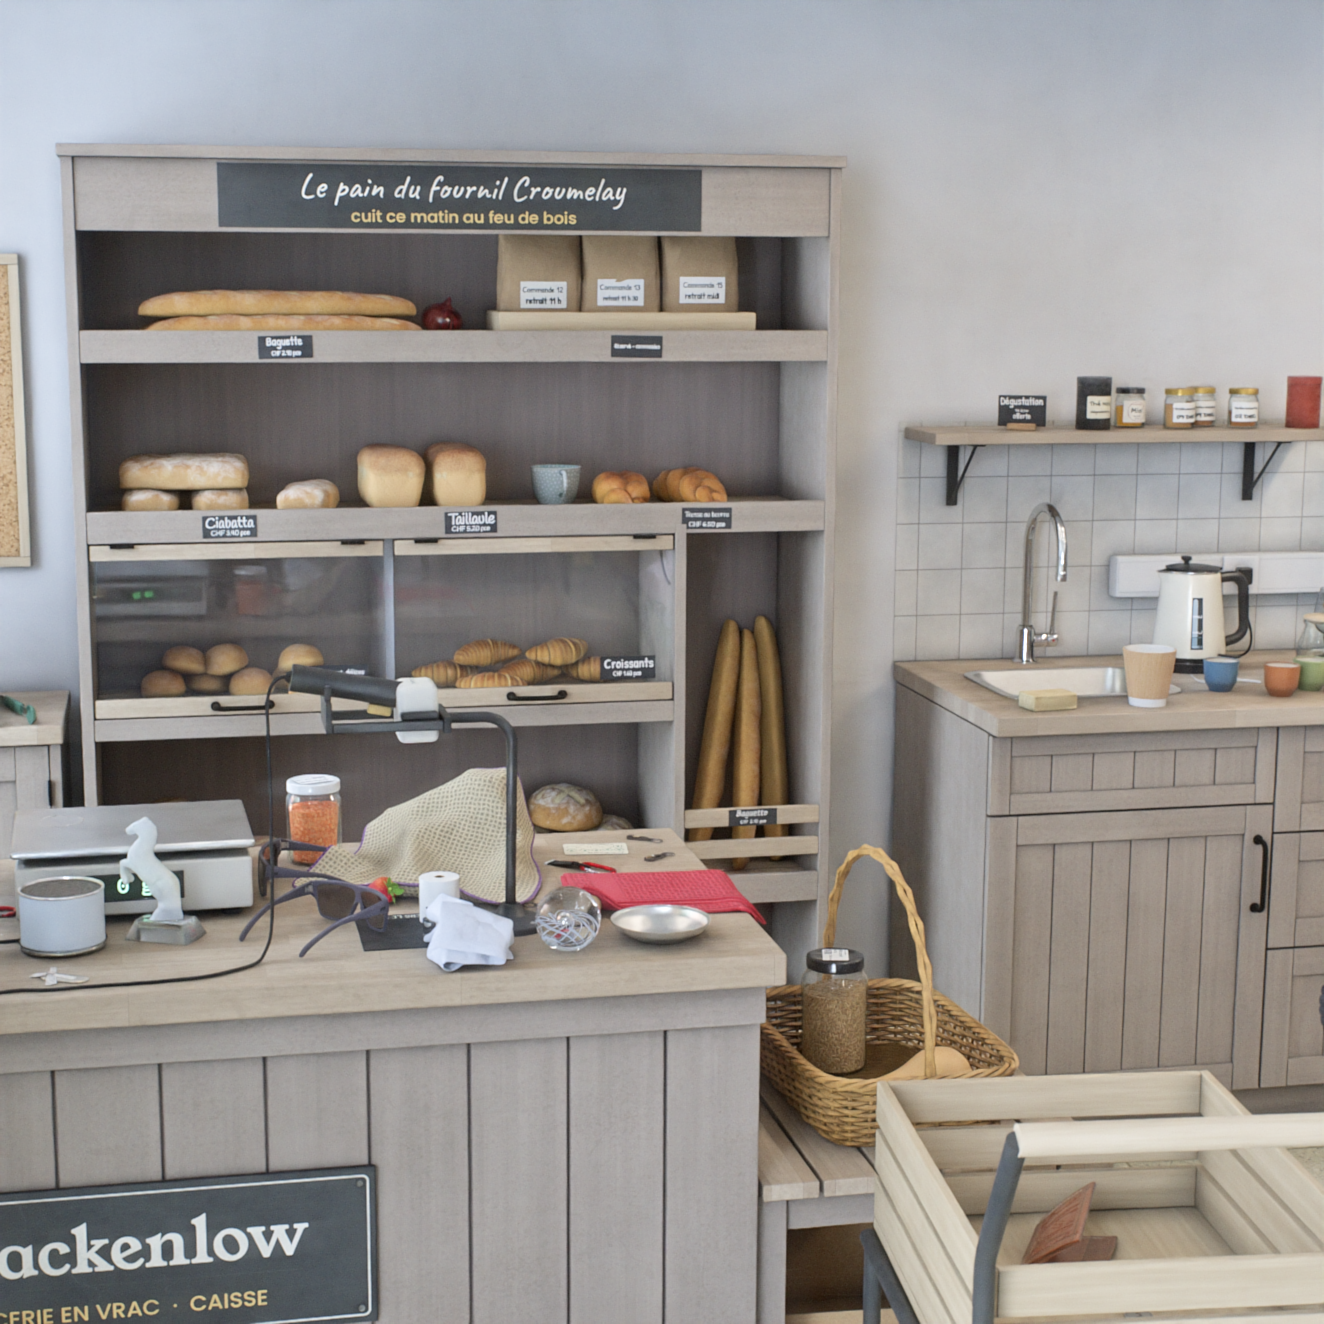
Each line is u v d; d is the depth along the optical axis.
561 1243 2.804
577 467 4.506
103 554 4.170
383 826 3.205
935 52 4.723
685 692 4.816
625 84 4.599
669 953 2.739
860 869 5.000
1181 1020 4.552
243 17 4.421
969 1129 2.715
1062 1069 4.515
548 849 3.230
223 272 4.468
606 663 4.413
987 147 4.781
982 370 4.863
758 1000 2.784
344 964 2.688
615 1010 2.746
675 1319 2.854
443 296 4.566
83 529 4.152
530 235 4.394
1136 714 4.377
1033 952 4.457
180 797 4.498
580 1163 2.792
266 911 2.812
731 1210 2.845
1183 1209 2.758
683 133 4.640
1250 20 4.856
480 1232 2.779
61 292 4.436
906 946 4.905
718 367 4.711
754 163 4.287
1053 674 4.825
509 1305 2.804
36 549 4.510
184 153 4.066
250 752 4.641
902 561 4.897
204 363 4.490
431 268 4.552
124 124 4.408
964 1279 2.279
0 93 4.350
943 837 4.644
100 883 2.763
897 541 4.887
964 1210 2.732
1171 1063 4.564
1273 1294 2.227
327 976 2.642
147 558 4.188
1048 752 4.385
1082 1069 4.524
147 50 4.393
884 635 4.919
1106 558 4.996
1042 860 4.428
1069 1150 2.038
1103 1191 2.748
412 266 4.543
